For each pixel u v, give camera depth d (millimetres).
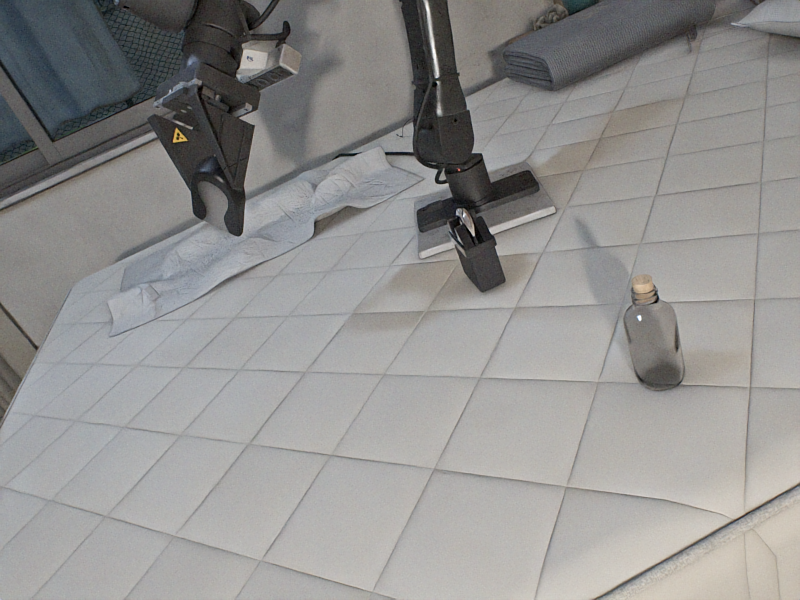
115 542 602
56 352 1110
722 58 1098
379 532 490
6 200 2185
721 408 467
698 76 1068
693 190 752
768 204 668
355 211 1145
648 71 1189
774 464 418
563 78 1267
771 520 403
